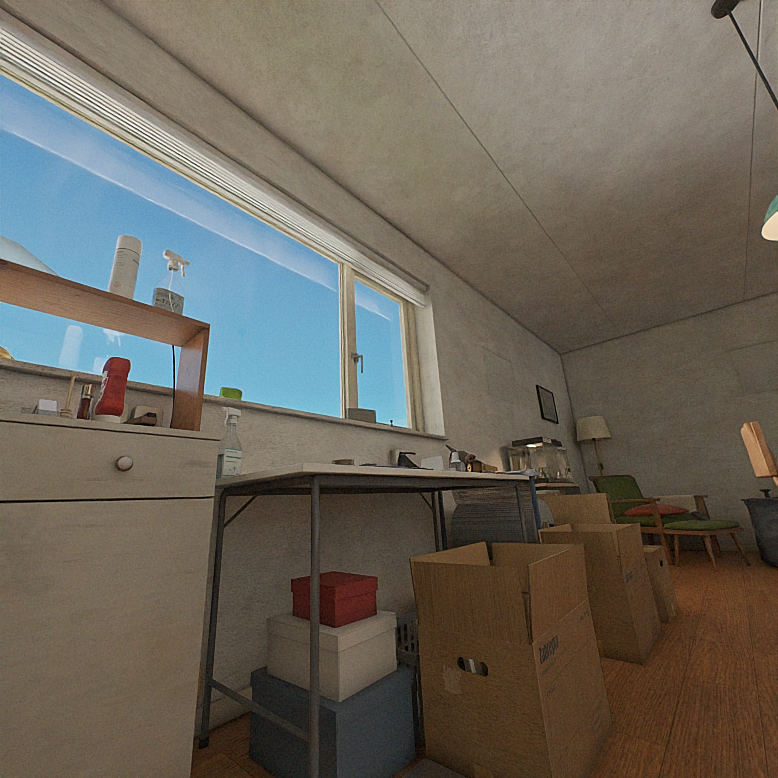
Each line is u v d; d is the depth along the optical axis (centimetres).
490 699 86.0
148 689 77.2
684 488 419.9
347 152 216.9
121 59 148.8
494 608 89.2
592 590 199.1
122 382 88.9
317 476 97.7
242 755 102.8
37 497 71.9
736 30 169.0
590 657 106.8
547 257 321.8
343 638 92.4
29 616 67.4
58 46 134.7
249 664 129.8
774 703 113.5
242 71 174.3
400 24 160.4
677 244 314.1
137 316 111.5
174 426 122.0
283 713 96.0
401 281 289.1
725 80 189.6
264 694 102.4
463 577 95.6
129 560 80.1
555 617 94.7
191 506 91.7
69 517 74.6
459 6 155.7
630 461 459.2
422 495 210.9
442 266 321.9
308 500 163.9
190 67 171.7
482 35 165.8
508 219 275.6
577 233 294.3
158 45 163.1
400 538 201.3
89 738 69.2
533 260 324.8
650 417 454.1
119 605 77.0
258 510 145.7
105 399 85.6
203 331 120.9
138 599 79.6
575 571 111.2
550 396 454.1
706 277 365.6
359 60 172.6
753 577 271.1
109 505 79.8
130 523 81.8
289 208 207.8
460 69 178.4
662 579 198.0
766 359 395.3
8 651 64.5
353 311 249.2
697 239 309.2
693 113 205.3
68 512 74.7
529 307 404.4
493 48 170.8
